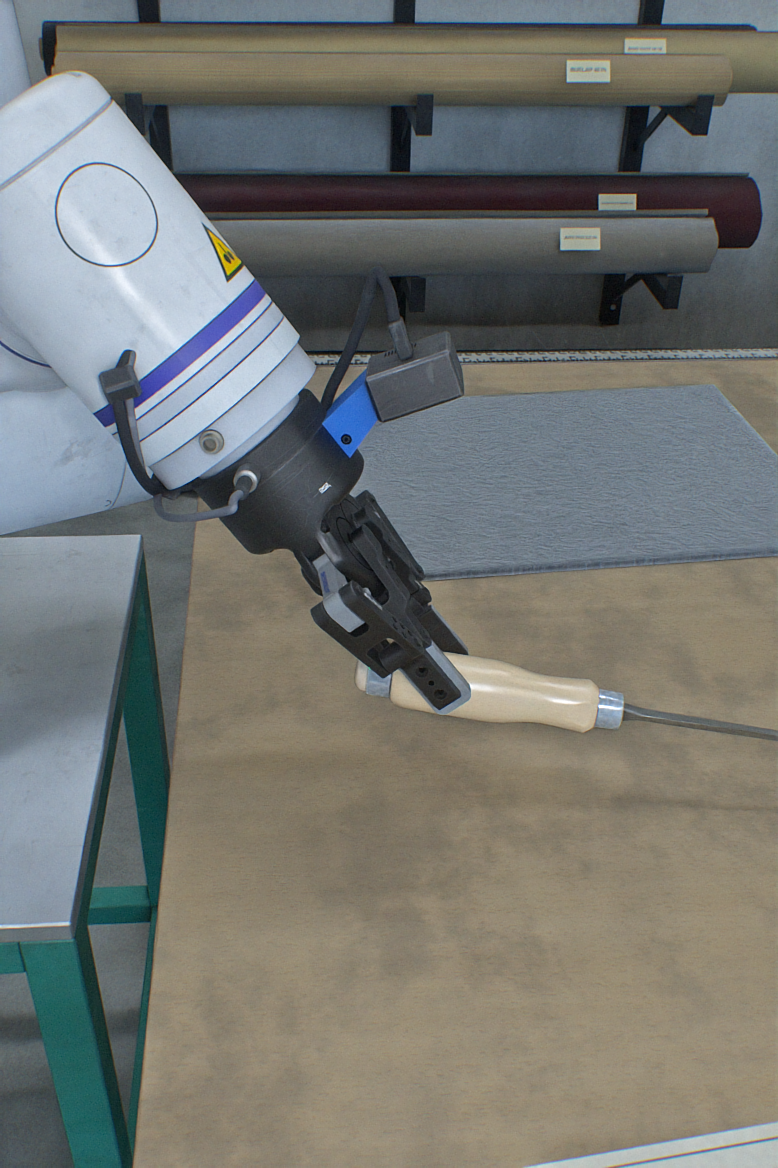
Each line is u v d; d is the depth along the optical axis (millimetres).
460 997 521
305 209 2557
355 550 570
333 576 546
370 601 542
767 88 2414
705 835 604
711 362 1101
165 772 1258
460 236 2454
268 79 2207
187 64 2192
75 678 941
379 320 2954
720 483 900
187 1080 485
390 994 522
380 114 2669
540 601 774
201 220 522
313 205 2557
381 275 525
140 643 1153
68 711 908
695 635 746
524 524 844
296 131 2675
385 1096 481
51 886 765
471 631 745
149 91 2203
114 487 860
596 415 992
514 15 2573
